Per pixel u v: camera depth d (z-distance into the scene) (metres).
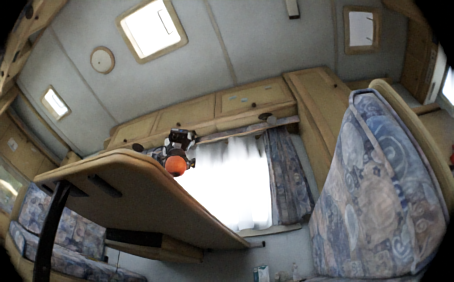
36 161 1.861
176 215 0.452
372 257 0.181
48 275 0.192
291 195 1.013
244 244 0.829
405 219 0.121
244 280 0.811
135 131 1.659
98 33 1.071
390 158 0.174
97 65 1.255
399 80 1.262
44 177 0.366
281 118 1.288
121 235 0.687
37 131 1.933
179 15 1.066
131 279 0.798
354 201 0.277
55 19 0.818
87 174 0.305
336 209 0.388
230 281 0.828
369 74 1.312
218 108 1.414
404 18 0.700
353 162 0.271
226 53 1.321
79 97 1.559
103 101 1.637
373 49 1.082
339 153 0.337
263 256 0.878
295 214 0.942
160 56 1.323
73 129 1.941
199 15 1.075
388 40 0.967
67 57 1.166
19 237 0.317
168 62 1.372
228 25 1.140
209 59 1.365
